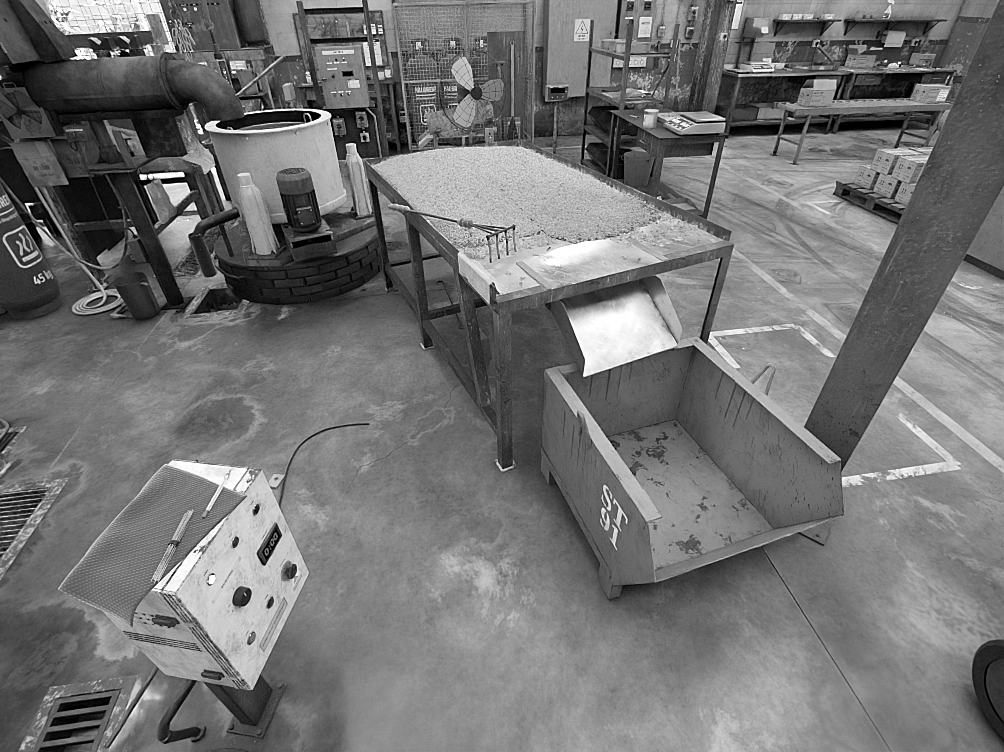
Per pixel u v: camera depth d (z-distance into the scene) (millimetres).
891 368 1517
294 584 1377
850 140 7078
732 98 6918
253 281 3398
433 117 5361
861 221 4570
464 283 2086
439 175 2647
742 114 7185
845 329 3114
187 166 3826
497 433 2155
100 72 2583
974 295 3438
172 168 3740
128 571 973
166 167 3697
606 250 2043
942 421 2436
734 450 1976
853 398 1633
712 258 2084
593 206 2383
